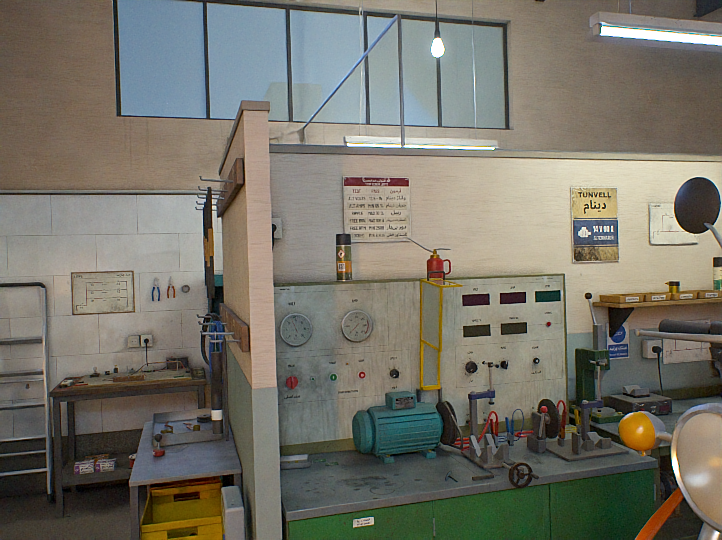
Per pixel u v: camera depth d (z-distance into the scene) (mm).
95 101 4663
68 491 4561
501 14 5604
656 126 6072
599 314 3041
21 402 4515
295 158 2624
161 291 4783
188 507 2699
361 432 2330
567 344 2989
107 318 4676
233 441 2700
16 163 4516
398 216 2745
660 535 2410
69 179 4614
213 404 2209
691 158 3186
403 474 2216
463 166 2839
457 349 2651
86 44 4646
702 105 6227
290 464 2303
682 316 3179
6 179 4498
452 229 2824
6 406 4330
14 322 4502
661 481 2646
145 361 4751
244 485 2268
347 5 5206
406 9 5351
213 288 2235
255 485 1882
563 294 2796
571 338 2995
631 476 2281
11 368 4497
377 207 2718
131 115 4806
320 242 2654
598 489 2242
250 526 2078
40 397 4550
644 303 2869
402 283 2582
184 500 2727
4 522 4027
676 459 797
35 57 4550
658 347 3044
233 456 2486
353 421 2430
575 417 2639
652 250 3128
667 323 1141
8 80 4501
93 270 4649
